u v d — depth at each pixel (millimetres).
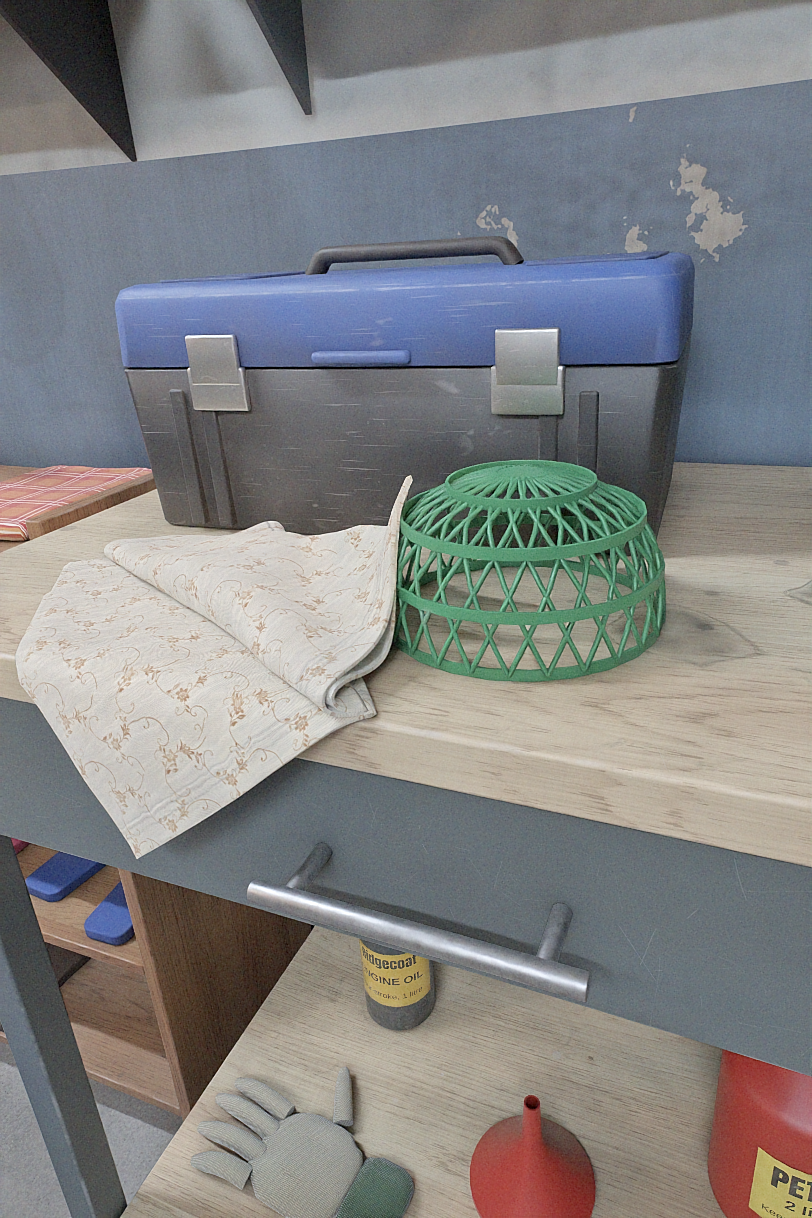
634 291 460
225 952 1022
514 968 345
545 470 421
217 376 564
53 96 857
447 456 539
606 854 355
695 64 635
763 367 700
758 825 306
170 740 395
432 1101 860
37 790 506
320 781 406
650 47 641
